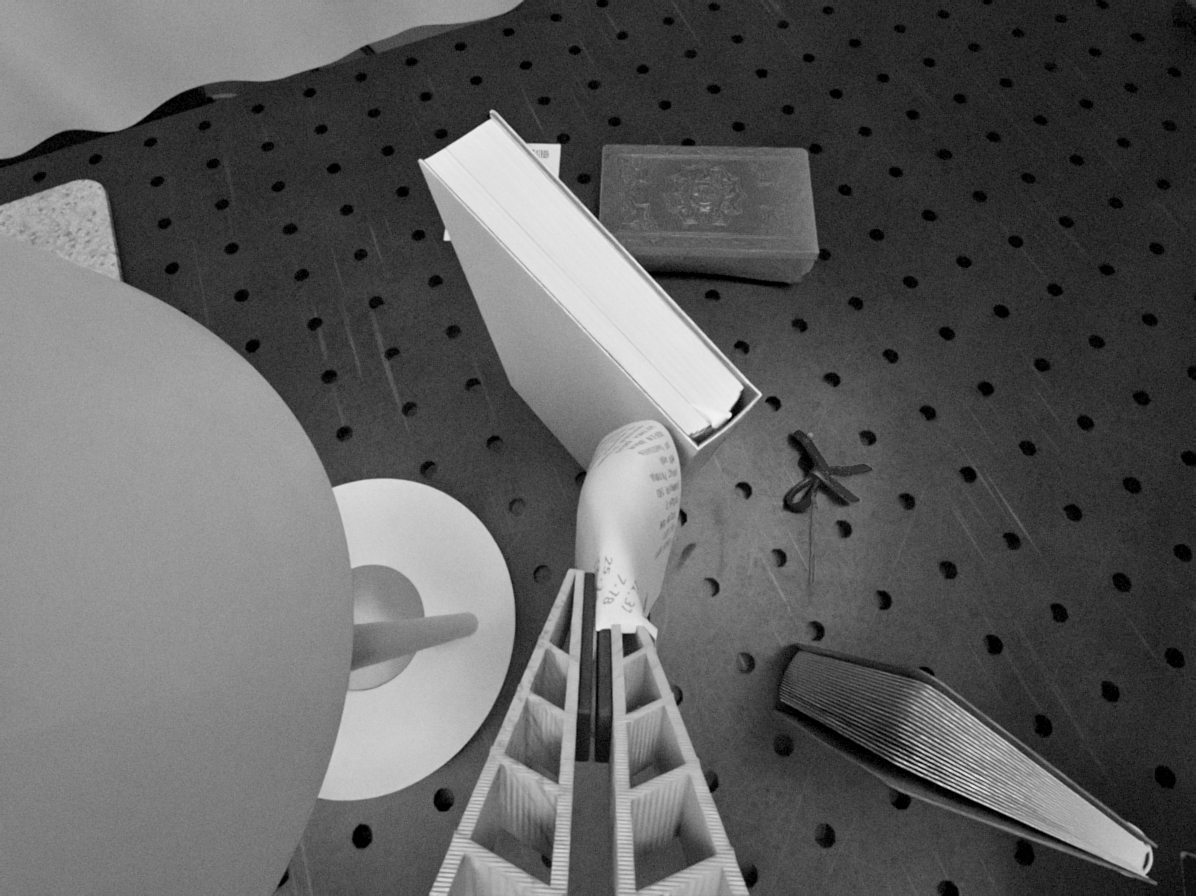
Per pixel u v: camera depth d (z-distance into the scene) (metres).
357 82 0.486
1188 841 0.289
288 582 0.100
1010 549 0.348
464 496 0.360
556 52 0.492
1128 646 0.321
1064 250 0.412
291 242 0.430
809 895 0.285
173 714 0.071
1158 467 0.356
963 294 0.401
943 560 0.340
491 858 0.050
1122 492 0.351
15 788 0.052
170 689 0.070
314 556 0.111
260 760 0.089
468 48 0.496
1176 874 0.285
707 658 0.324
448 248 0.425
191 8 0.429
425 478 0.364
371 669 0.311
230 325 0.406
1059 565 0.337
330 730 0.112
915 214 0.426
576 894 0.288
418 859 0.294
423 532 0.336
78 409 0.068
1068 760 0.303
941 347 0.388
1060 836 0.182
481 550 0.332
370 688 0.308
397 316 0.406
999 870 0.287
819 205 0.431
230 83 0.901
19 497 0.056
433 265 0.420
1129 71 0.471
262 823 0.092
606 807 0.301
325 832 0.299
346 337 0.401
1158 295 0.398
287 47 0.469
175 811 0.072
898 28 0.499
